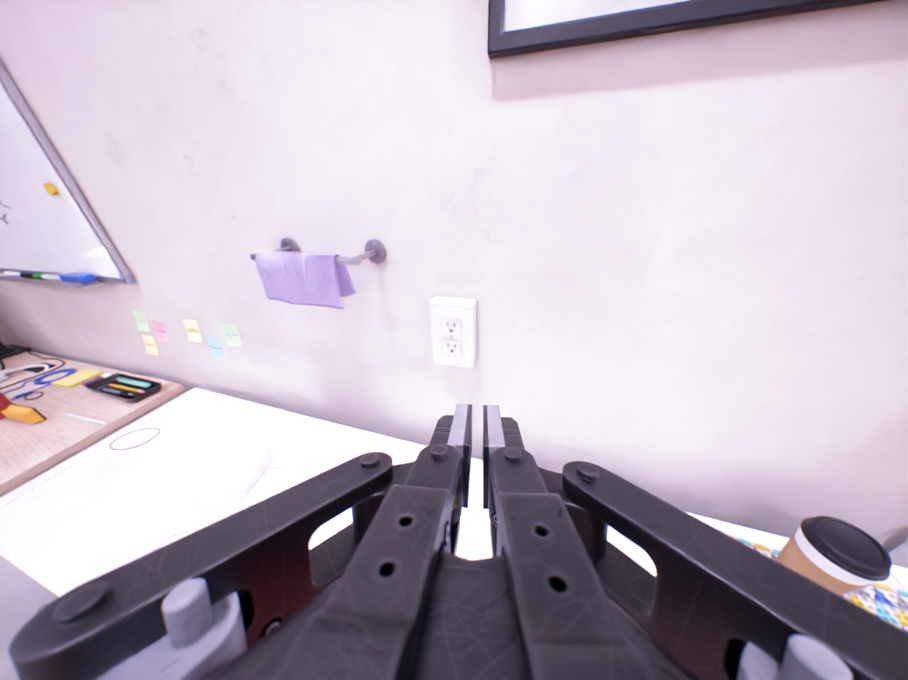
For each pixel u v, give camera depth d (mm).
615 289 398
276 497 64
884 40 241
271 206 487
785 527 514
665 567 52
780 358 382
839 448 418
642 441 510
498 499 60
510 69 316
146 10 391
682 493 542
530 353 486
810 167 289
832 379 377
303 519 58
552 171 351
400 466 83
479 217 401
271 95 399
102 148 527
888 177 277
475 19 304
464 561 50
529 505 54
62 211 628
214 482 473
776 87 270
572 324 440
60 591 397
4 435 668
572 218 370
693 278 365
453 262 445
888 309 326
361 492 68
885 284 316
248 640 53
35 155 568
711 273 357
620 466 553
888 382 361
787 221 313
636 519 57
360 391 662
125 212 592
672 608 51
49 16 433
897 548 452
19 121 536
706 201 324
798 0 234
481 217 401
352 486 67
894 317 328
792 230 316
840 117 268
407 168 396
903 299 318
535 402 534
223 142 454
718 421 451
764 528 529
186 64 411
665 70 284
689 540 52
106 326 845
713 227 334
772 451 450
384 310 528
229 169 475
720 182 313
